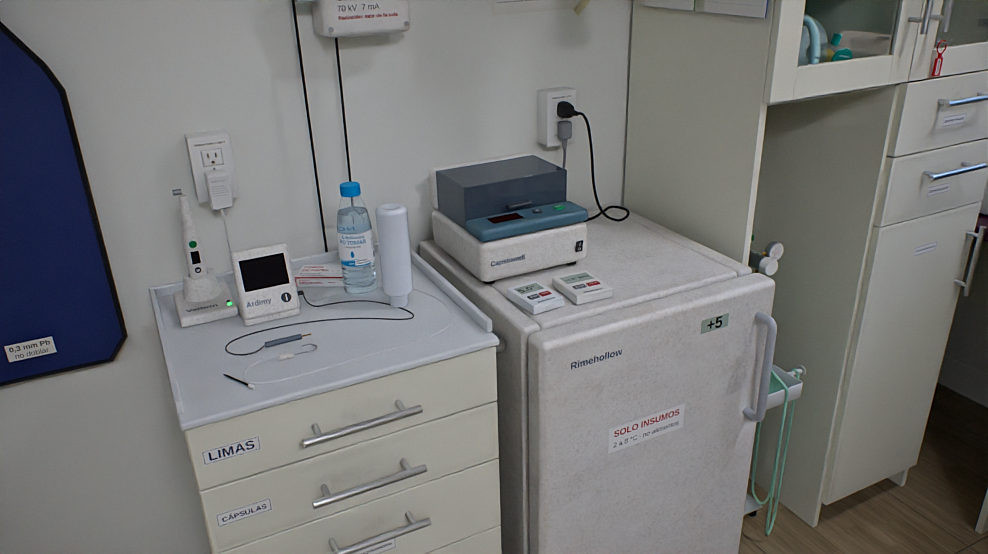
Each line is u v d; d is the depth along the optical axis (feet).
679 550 4.883
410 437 3.746
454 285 4.647
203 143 4.231
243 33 4.256
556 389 3.893
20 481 4.587
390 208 3.912
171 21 4.075
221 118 4.364
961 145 5.321
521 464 4.288
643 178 5.565
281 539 3.617
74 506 4.795
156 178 4.322
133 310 4.527
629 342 4.009
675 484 4.619
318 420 3.474
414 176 5.038
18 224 3.967
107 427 4.709
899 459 6.508
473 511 4.119
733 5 4.394
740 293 4.275
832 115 5.359
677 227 5.332
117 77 4.054
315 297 4.252
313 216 4.822
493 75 5.034
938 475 6.939
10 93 3.740
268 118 4.482
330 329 3.898
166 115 4.228
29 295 4.117
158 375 4.737
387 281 4.008
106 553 5.008
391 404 3.625
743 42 4.437
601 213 5.449
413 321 3.953
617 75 5.472
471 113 5.061
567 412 3.987
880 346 5.762
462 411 3.847
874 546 6.172
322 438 3.373
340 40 4.508
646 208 5.608
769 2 4.208
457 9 4.763
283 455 3.457
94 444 4.711
